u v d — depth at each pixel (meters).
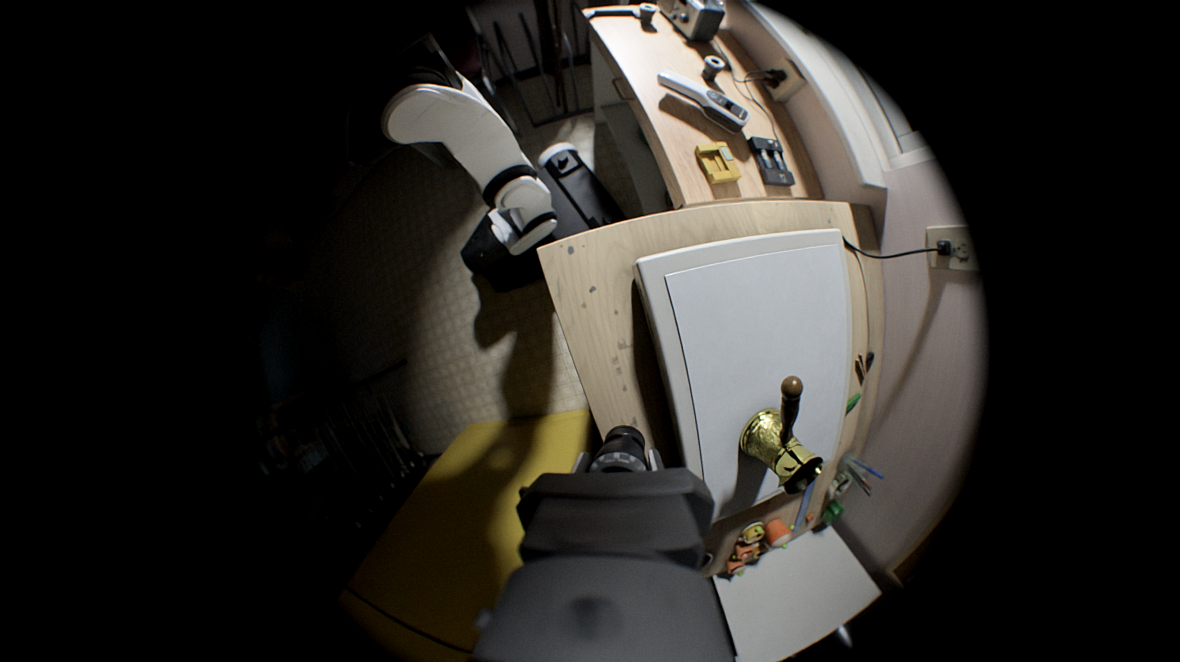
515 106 0.818
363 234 0.952
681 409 0.289
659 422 0.362
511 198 0.450
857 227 0.272
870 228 0.269
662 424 0.363
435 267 1.068
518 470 0.851
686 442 0.302
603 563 0.056
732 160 0.347
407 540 0.460
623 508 0.107
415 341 1.172
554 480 0.132
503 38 0.385
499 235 0.746
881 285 0.303
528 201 0.512
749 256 0.241
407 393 1.261
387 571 0.318
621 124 0.772
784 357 0.272
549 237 0.910
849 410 0.383
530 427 1.177
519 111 0.833
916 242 0.173
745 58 0.249
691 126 0.346
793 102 0.267
